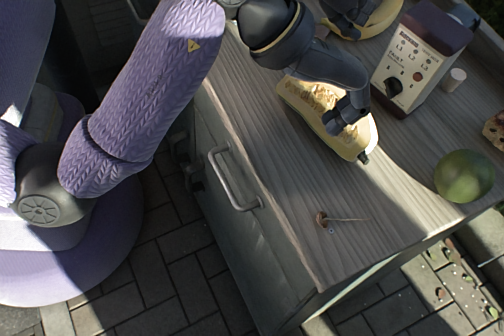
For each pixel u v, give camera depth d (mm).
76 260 1200
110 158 417
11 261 1177
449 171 585
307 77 394
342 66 404
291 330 1330
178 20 352
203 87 777
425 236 597
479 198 589
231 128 661
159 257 1398
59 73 1317
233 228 990
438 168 604
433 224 606
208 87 694
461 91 730
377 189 625
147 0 930
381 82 675
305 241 575
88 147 414
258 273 922
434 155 663
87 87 1425
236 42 738
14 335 1258
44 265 1179
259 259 868
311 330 1336
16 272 1165
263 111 673
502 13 1608
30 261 1181
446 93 725
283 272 743
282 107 681
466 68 756
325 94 637
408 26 582
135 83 384
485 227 1454
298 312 845
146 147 425
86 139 415
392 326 1366
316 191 614
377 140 667
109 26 1457
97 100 1524
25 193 431
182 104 408
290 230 584
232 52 726
